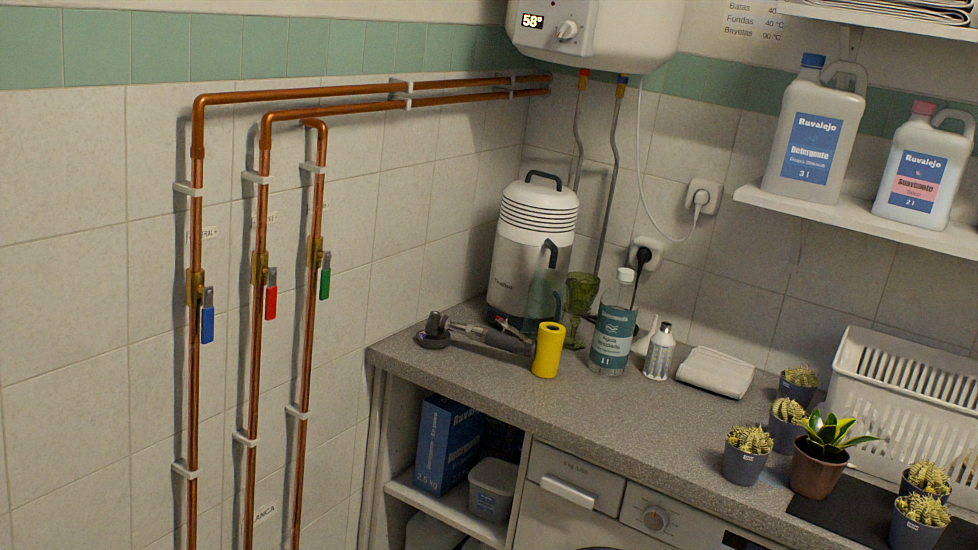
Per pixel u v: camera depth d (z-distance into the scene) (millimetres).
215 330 1438
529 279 1976
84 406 1244
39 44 1026
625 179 2104
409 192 1832
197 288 1303
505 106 2092
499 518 1936
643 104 2035
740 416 1780
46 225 1105
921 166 1597
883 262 1829
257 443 1545
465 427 2011
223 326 1452
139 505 1401
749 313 2014
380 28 1584
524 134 2226
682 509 1586
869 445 1601
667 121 2013
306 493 1825
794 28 1817
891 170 1634
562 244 1969
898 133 1615
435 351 1879
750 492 1501
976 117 1674
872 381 1559
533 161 2230
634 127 2060
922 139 1586
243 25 1296
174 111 1231
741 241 1985
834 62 1659
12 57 1002
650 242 2070
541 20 1668
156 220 1260
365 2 1526
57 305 1155
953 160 1564
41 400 1176
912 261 1798
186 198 1298
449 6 1759
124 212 1206
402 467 2085
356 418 1914
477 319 2087
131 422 1333
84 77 1091
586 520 1714
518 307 2003
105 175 1161
